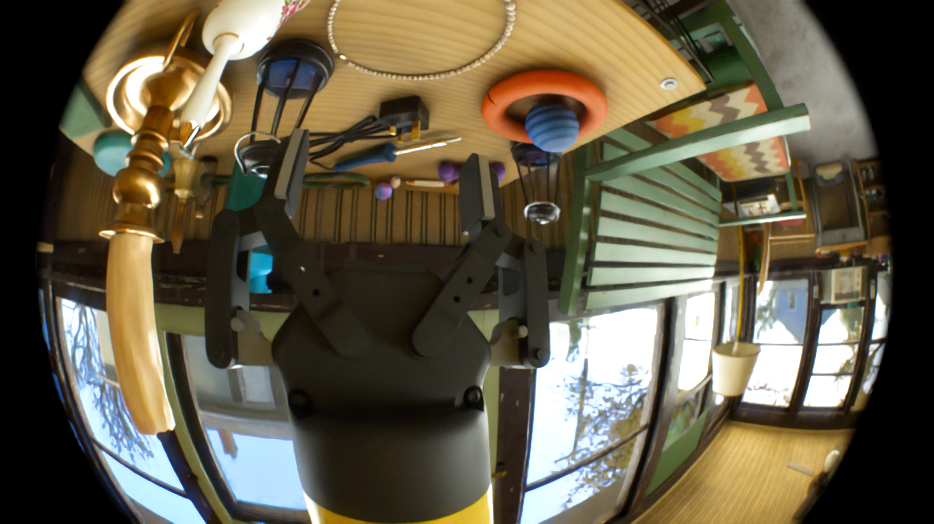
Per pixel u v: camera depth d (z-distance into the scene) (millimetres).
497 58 219
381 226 660
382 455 62
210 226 491
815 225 1077
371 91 263
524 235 809
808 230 884
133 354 100
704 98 396
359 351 85
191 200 464
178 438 348
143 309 121
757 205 1029
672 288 821
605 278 656
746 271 1860
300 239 90
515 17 164
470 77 250
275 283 525
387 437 65
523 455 768
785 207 1102
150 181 124
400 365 96
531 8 151
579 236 635
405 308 104
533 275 130
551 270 814
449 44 200
